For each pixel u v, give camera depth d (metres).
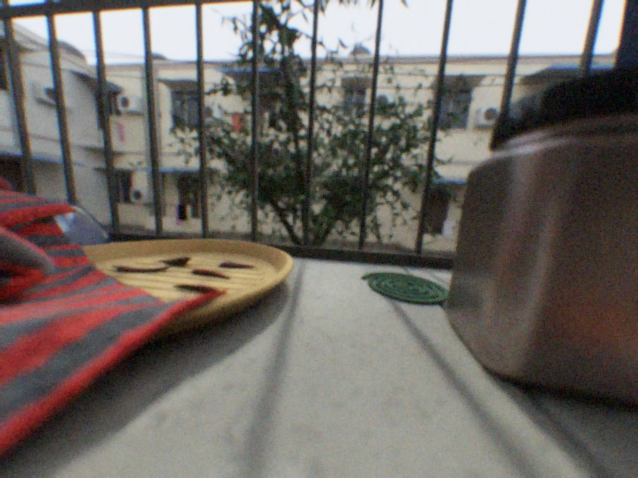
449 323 0.188
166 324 0.123
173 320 0.124
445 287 0.283
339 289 0.255
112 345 0.096
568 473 0.079
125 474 0.072
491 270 0.127
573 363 0.108
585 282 0.102
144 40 0.384
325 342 0.152
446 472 0.078
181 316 0.126
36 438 0.080
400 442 0.087
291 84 1.589
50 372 0.084
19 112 0.437
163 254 0.339
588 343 0.105
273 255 0.323
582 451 0.090
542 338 0.110
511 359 0.117
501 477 0.077
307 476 0.074
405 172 2.195
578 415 0.103
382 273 0.322
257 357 0.133
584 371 0.108
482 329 0.132
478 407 0.105
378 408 0.102
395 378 0.122
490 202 0.135
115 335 0.100
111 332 0.101
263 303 0.207
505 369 0.120
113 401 0.097
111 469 0.073
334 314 0.193
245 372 0.120
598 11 0.301
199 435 0.086
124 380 0.109
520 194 0.112
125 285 0.211
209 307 0.138
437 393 0.113
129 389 0.104
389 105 1.587
